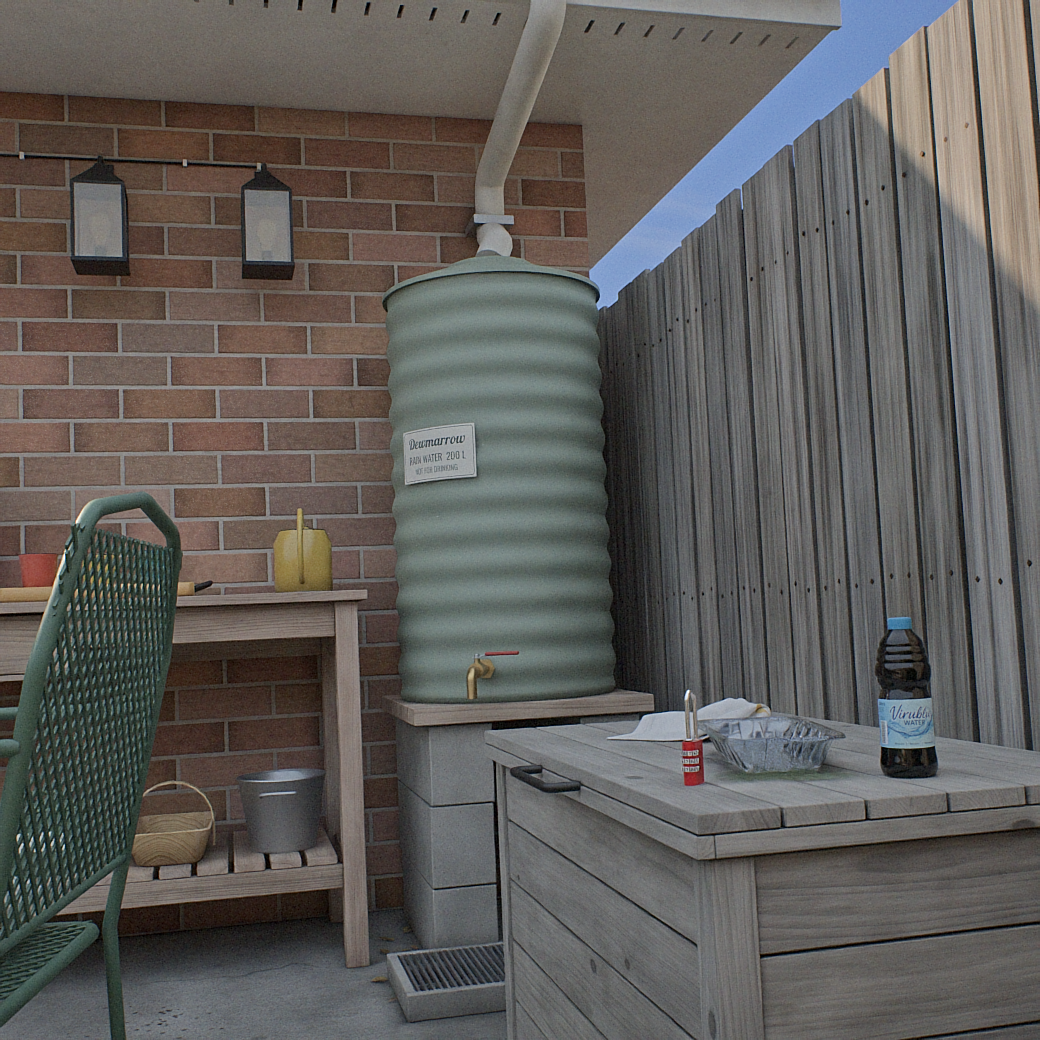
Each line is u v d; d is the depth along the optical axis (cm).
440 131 330.1
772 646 230.6
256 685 306.3
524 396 265.8
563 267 335.4
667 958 121.8
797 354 217.1
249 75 300.7
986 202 163.7
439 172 329.0
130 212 308.4
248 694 305.6
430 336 270.0
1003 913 116.1
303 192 319.6
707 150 363.1
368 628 314.2
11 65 290.0
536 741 176.5
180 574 304.1
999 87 159.1
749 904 109.4
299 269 317.6
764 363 231.2
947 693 174.5
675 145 358.1
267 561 309.5
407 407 274.4
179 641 256.7
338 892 299.2
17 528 295.8
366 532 316.2
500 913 300.4
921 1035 113.0
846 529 201.7
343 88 310.3
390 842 311.1
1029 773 123.4
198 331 310.1
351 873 259.8
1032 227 153.6
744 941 109.0
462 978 246.0
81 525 96.0
